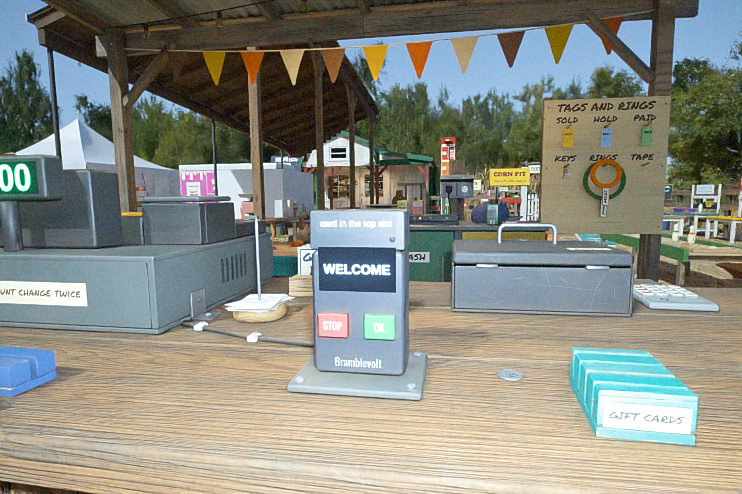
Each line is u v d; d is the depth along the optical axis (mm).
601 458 288
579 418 341
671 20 2403
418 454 296
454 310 656
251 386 405
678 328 566
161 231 675
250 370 443
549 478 269
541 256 626
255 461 291
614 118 2327
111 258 554
